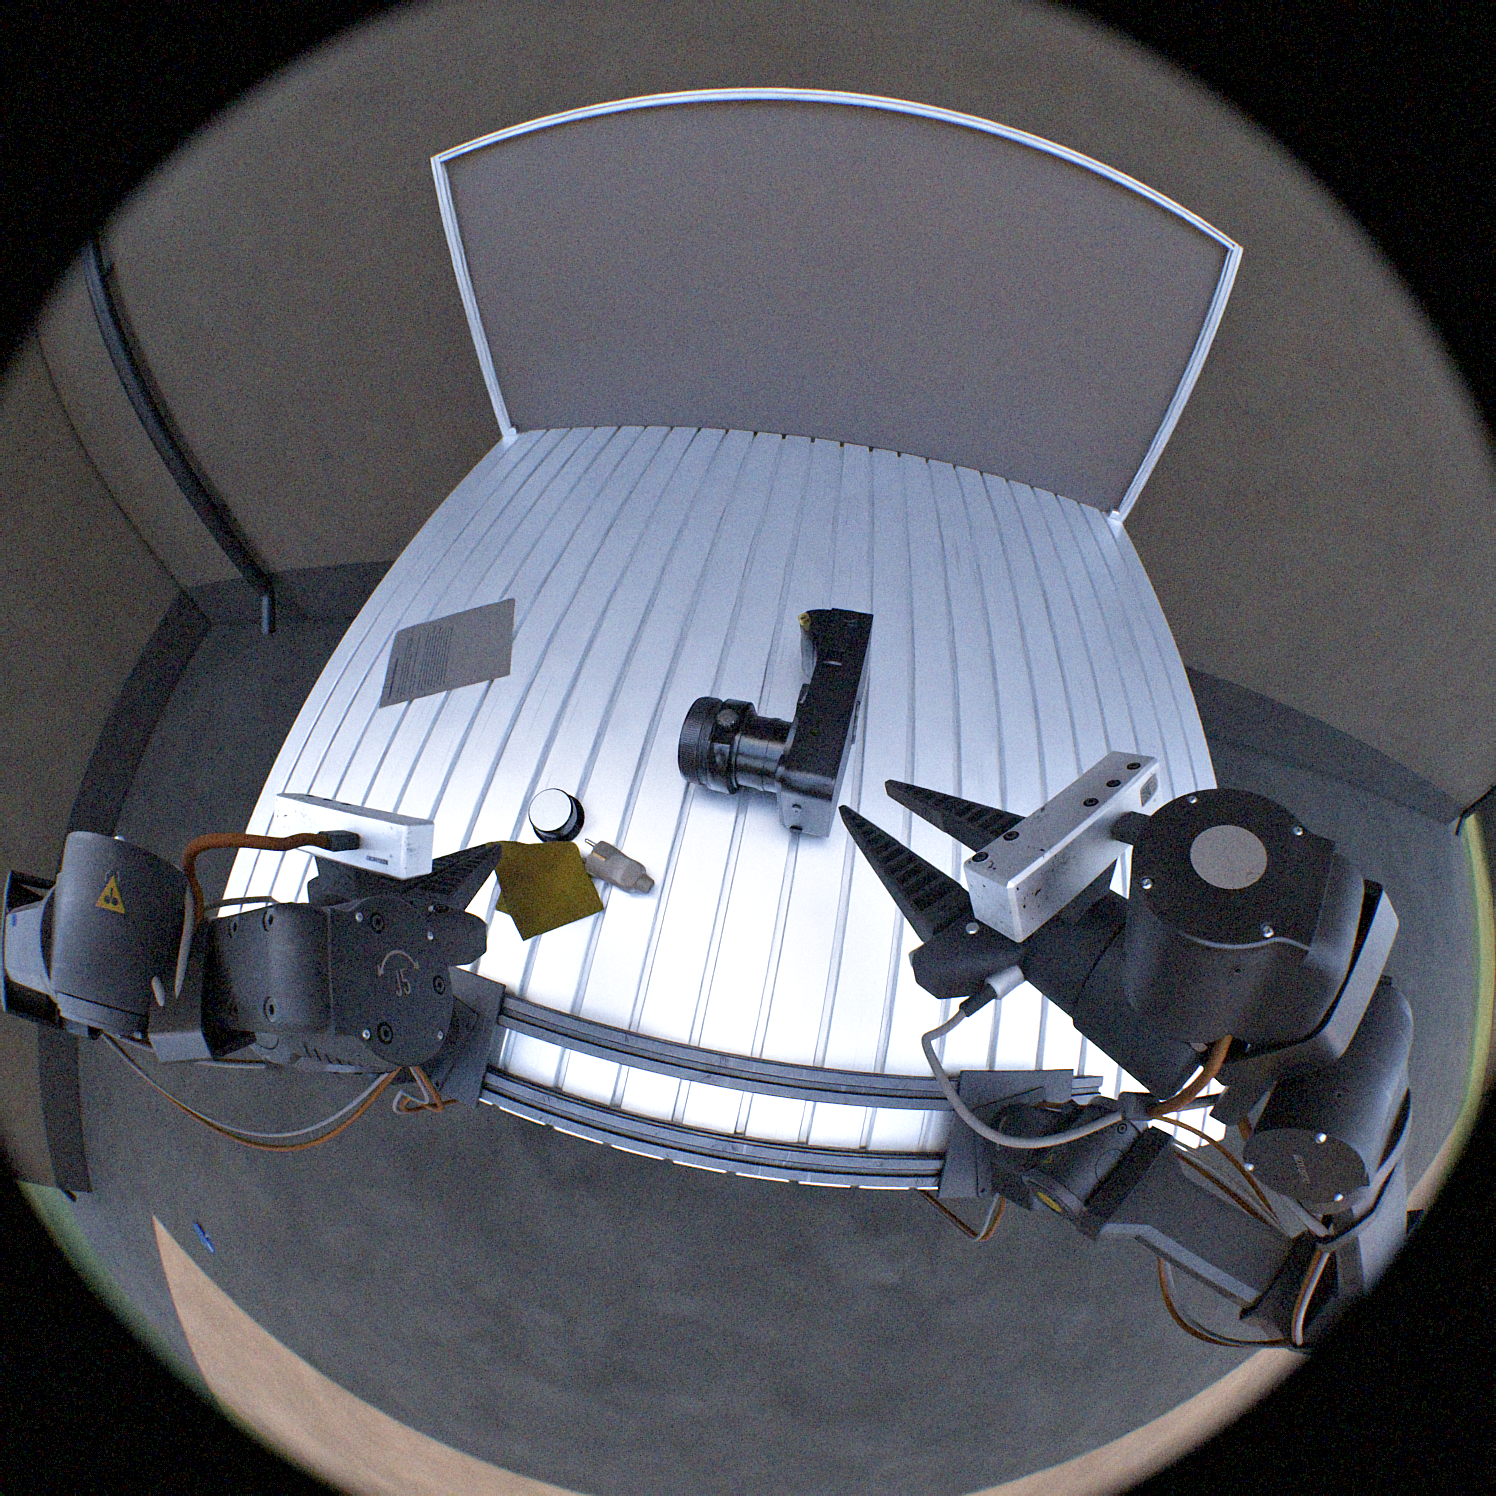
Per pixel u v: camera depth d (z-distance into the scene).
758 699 0.594
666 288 0.640
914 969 0.196
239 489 1.165
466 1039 0.386
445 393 0.956
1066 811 0.152
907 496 0.792
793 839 0.528
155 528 1.262
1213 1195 0.135
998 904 0.143
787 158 0.388
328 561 1.557
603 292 0.650
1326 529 0.621
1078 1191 0.199
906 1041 0.420
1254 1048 0.075
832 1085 0.383
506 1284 0.802
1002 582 0.694
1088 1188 0.198
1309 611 0.864
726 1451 0.472
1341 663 0.928
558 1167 1.004
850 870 0.508
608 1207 0.956
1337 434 0.393
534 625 0.656
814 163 0.390
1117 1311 0.592
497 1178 0.973
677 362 0.781
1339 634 0.847
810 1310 0.795
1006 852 0.149
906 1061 0.411
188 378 0.653
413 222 0.507
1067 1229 0.825
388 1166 0.944
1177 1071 0.097
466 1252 0.841
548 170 0.407
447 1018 0.150
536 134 0.330
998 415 0.733
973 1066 0.403
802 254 0.552
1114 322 0.473
